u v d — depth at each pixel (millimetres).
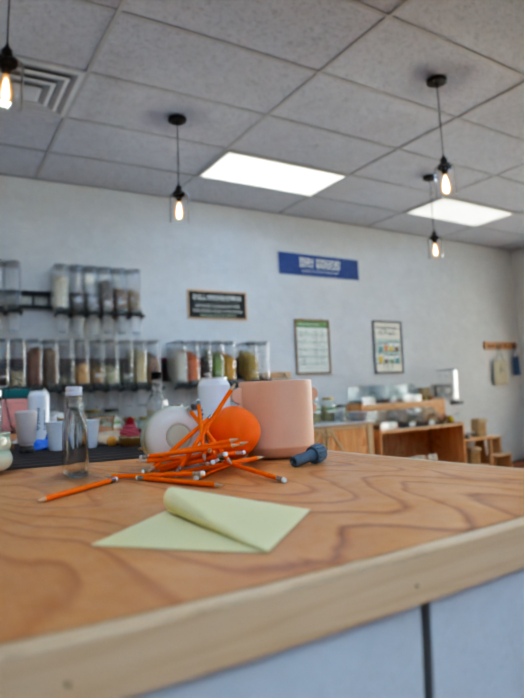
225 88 3519
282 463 1037
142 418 4963
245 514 566
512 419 7867
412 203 5944
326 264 6365
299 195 5566
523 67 3383
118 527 568
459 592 477
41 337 4699
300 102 3744
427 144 4479
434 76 3442
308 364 6100
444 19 2906
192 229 5536
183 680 330
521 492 650
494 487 692
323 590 387
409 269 7062
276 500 682
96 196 5059
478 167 4995
